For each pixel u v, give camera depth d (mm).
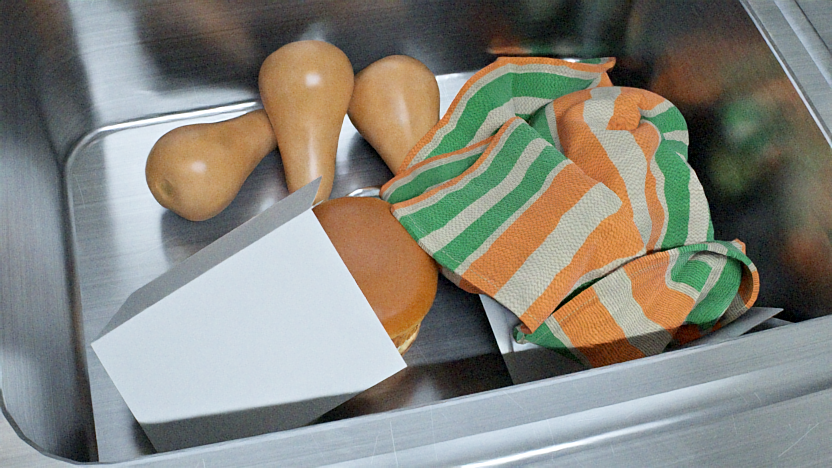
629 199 646
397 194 733
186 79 784
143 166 776
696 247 626
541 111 735
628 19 819
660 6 779
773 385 500
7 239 550
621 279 621
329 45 742
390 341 598
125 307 668
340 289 597
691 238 678
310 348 601
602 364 625
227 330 603
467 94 757
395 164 757
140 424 611
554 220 637
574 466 474
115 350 609
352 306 598
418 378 688
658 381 500
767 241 684
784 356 512
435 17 802
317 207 675
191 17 742
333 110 738
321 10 769
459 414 483
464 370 694
